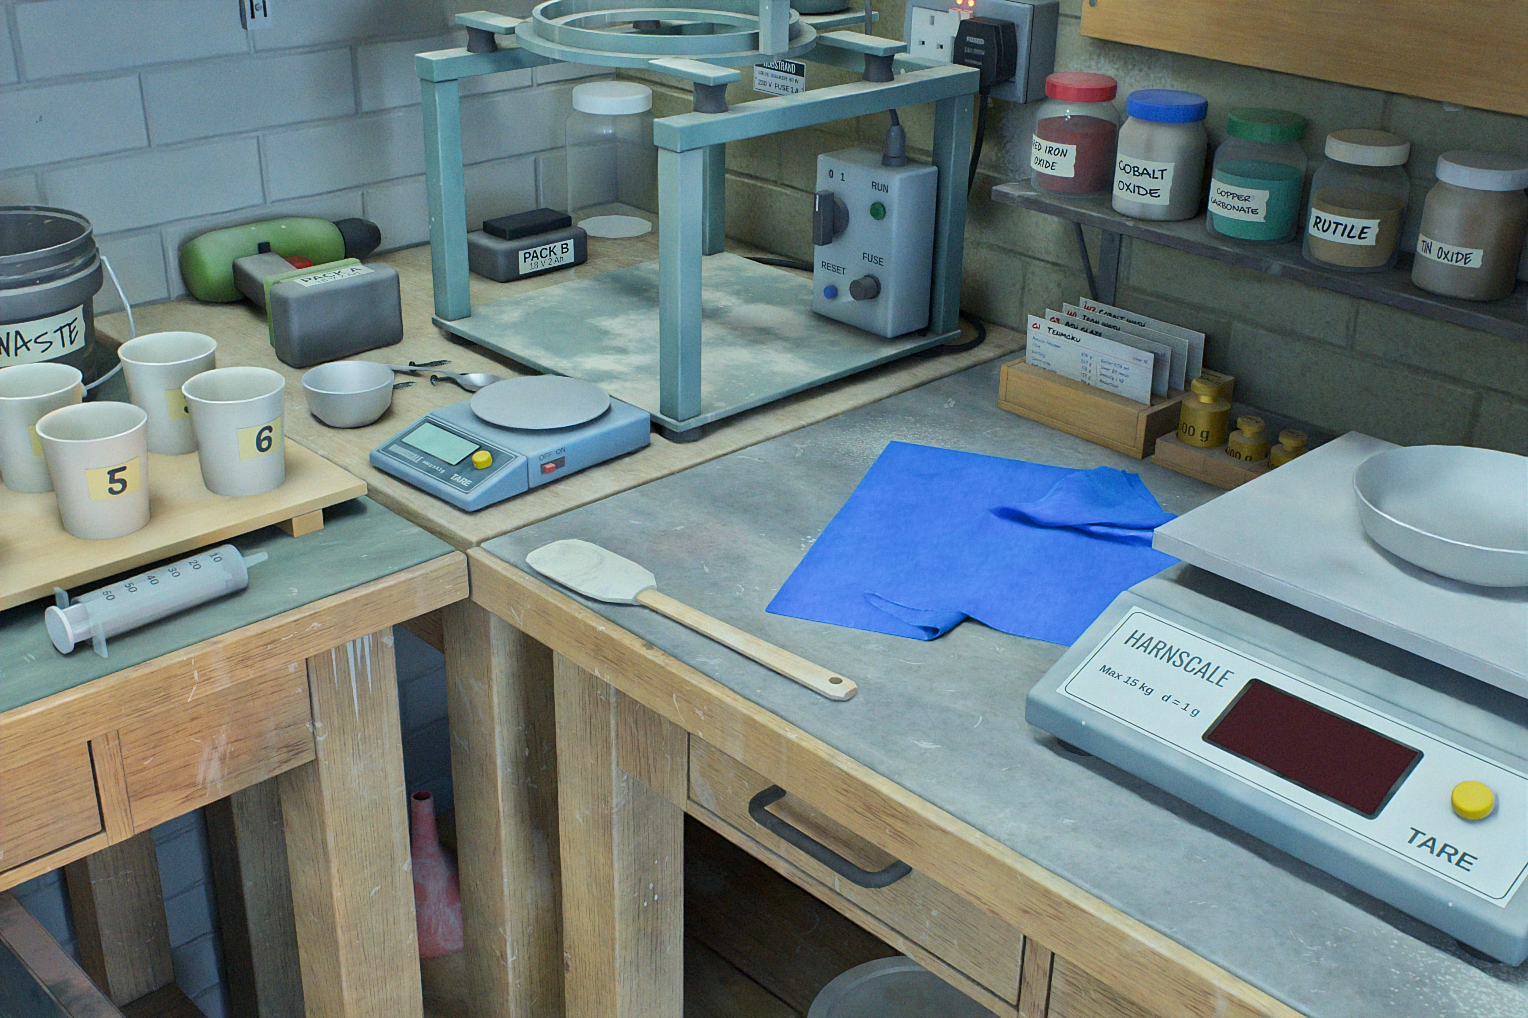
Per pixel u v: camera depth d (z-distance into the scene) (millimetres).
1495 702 952
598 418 1387
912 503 1334
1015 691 1091
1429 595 987
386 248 1886
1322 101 1405
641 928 1366
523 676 1393
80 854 1163
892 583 1199
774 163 1880
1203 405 1388
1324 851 901
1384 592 989
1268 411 1524
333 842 1308
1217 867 932
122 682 1084
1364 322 1434
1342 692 964
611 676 1162
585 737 1298
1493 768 903
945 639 1148
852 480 1373
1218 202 1393
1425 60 1315
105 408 1217
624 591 1177
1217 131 1482
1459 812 883
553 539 1268
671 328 1387
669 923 1389
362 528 1277
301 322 1544
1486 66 1283
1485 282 1266
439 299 1621
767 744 1059
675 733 1218
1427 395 1412
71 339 1428
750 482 1366
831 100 1413
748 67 1867
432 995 1857
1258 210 1375
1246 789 934
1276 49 1399
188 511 1236
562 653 1198
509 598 1228
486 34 1536
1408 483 1088
